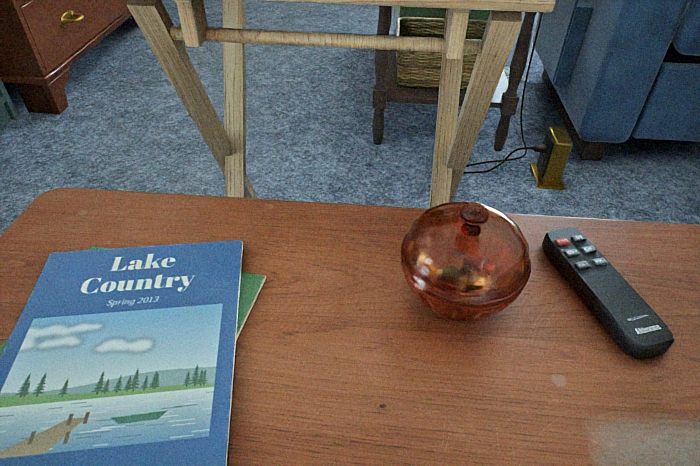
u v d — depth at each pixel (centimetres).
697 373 45.5
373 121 147.1
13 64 152.7
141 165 141.5
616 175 142.1
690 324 49.7
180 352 45.0
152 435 39.2
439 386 44.0
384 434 40.6
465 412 42.2
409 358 46.1
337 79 185.3
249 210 61.7
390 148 150.5
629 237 59.2
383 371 45.0
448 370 45.2
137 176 137.5
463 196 133.5
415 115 166.0
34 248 56.0
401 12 179.6
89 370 43.4
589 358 46.5
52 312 48.1
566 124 160.8
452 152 79.5
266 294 51.6
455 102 81.7
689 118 134.4
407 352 46.6
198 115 74.8
